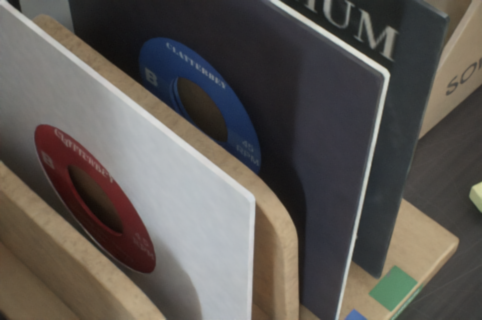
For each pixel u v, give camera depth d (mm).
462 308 446
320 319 433
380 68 289
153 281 379
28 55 325
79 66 297
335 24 344
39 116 358
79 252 333
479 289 451
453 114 513
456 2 487
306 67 312
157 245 347
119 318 347
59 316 444
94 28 422
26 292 453
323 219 370
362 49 341
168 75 396
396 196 385
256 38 325
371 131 308
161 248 346
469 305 447
